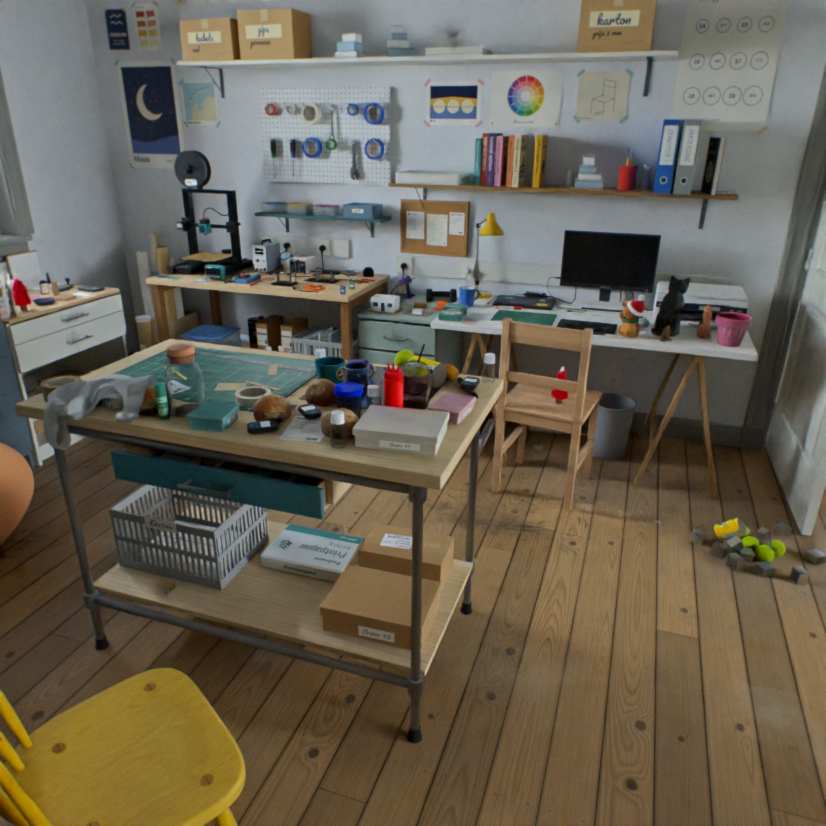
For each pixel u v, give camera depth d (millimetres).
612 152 3373
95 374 2094
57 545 2768
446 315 3237
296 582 2195
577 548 2786
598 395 3158
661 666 2176
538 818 1691
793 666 2182
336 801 1728
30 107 3736
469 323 3211
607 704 2030
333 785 1770
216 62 3614
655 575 2622
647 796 1750
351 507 3069
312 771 1808
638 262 3384
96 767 1314
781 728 1954
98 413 1810
